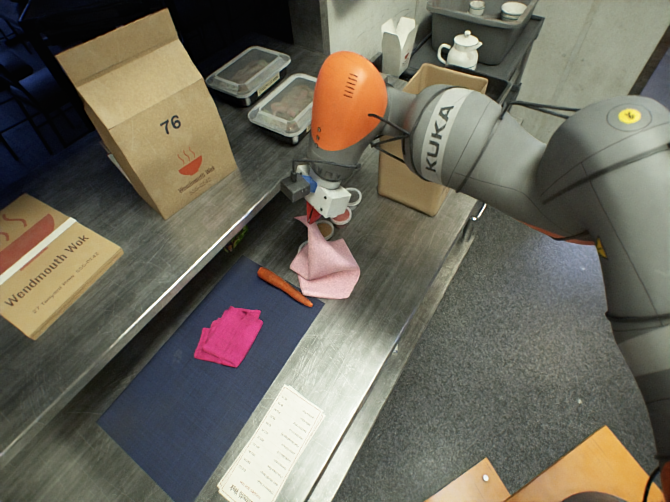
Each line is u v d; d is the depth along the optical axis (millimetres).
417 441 1464
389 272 921
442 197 1017
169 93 664
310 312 864
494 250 1987
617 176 360
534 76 1987
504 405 1526
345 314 859
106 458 705
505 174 499
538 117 2115
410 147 530
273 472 675
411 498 1354
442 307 1803
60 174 873
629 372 1579
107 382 792
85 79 590
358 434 1271
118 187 836
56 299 648
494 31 1406
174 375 792
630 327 371
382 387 1360
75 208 803
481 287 1858
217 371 792
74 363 593
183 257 709
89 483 682
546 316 1749
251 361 801
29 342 619
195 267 701
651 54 1643
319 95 600
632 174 353
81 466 699
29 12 1537
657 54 1628
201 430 724
